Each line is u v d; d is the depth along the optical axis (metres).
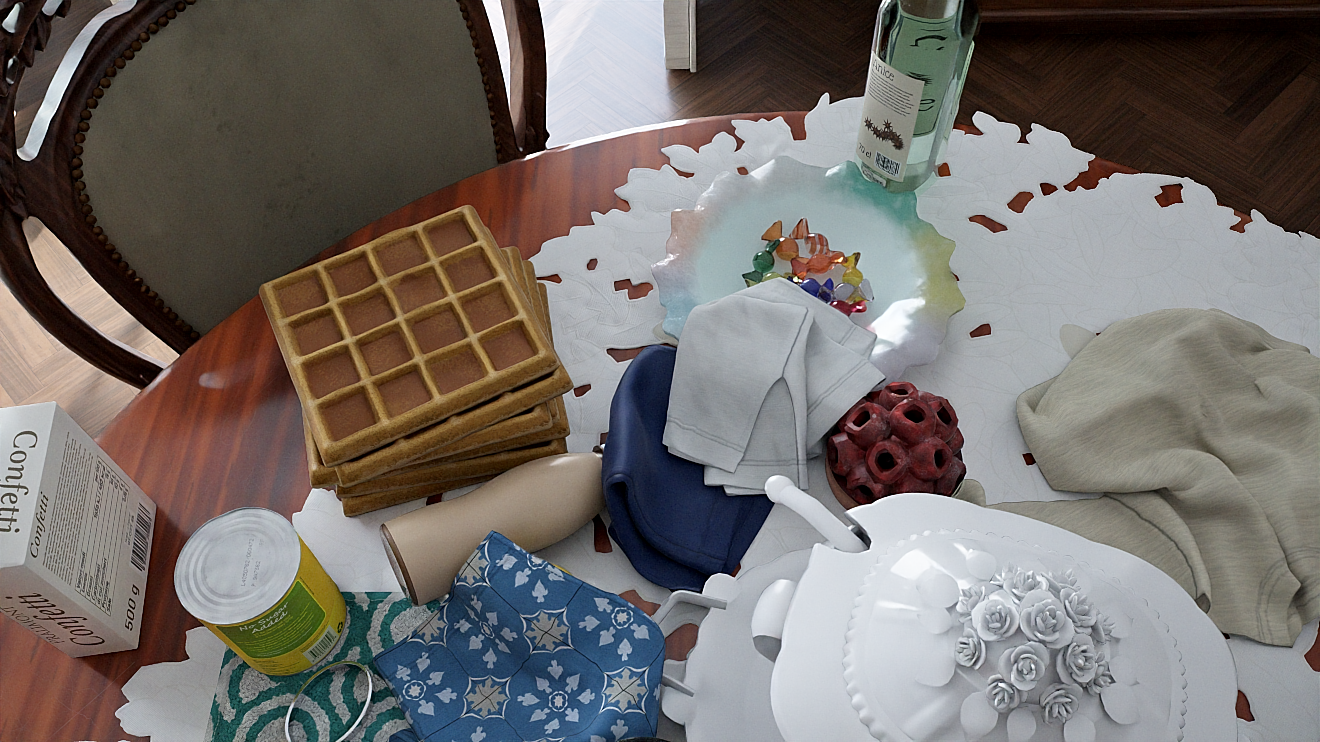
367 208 1.029
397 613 0.742
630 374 0.812
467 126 1.075
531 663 0.688
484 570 0.687
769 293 0.838
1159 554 0.746
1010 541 0.583
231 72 0.888
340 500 0.796
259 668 0.711
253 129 0.917
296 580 0.653
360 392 0.724
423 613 0.741
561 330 0.871
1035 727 0.503
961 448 0.771
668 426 0.796
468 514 0.714
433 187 1.073
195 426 0.834
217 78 0.882
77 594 0.668
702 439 0.790
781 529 0.771
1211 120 2.043
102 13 0.838
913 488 0.731
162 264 0.916
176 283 0.932
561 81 2.157
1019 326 0.859
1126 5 2.070
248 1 0.882
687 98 2.120
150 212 0.887
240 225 0.945
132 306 0.917
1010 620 0.506
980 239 0.908
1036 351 0.846
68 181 0.842
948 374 0.837
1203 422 0.787
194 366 0.865
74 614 0.678
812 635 0.575
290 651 0.691
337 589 0.737
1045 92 2.098
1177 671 0.542
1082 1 2.064
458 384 0.727
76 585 0.668
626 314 0.878
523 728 0.674
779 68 2.158
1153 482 0.753
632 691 0.660
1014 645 0.505
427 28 0.994
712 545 0.756
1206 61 2.130
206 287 0.951
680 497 0.777
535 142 1.147
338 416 0.716
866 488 0.757
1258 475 0.766
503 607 0.683
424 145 1.044
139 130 0.857
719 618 0.720
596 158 0.974
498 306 0.761
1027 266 0.891
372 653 0.727
